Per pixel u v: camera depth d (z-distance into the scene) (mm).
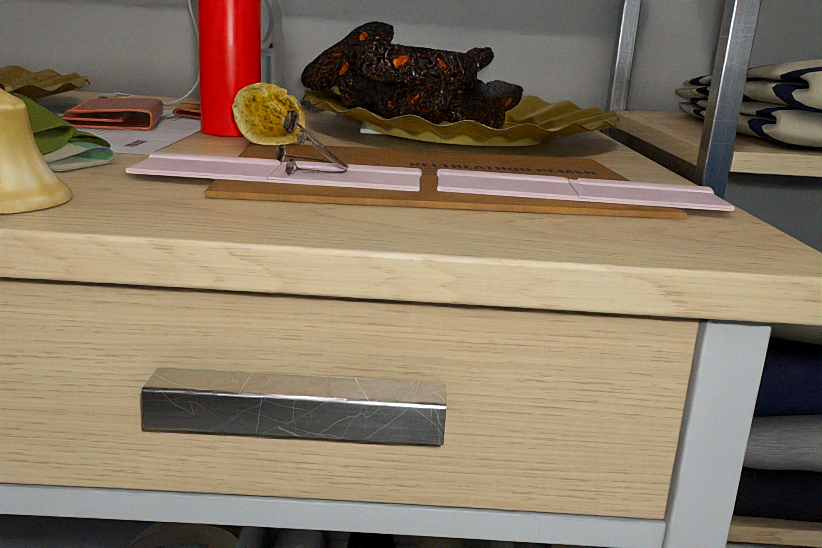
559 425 440
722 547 460
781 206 1072
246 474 451
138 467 451
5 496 460
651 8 997
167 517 463
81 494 459
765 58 1014
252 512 461
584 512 456
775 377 760
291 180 501
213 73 697
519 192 503
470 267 379
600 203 499
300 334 425
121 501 460
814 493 768
